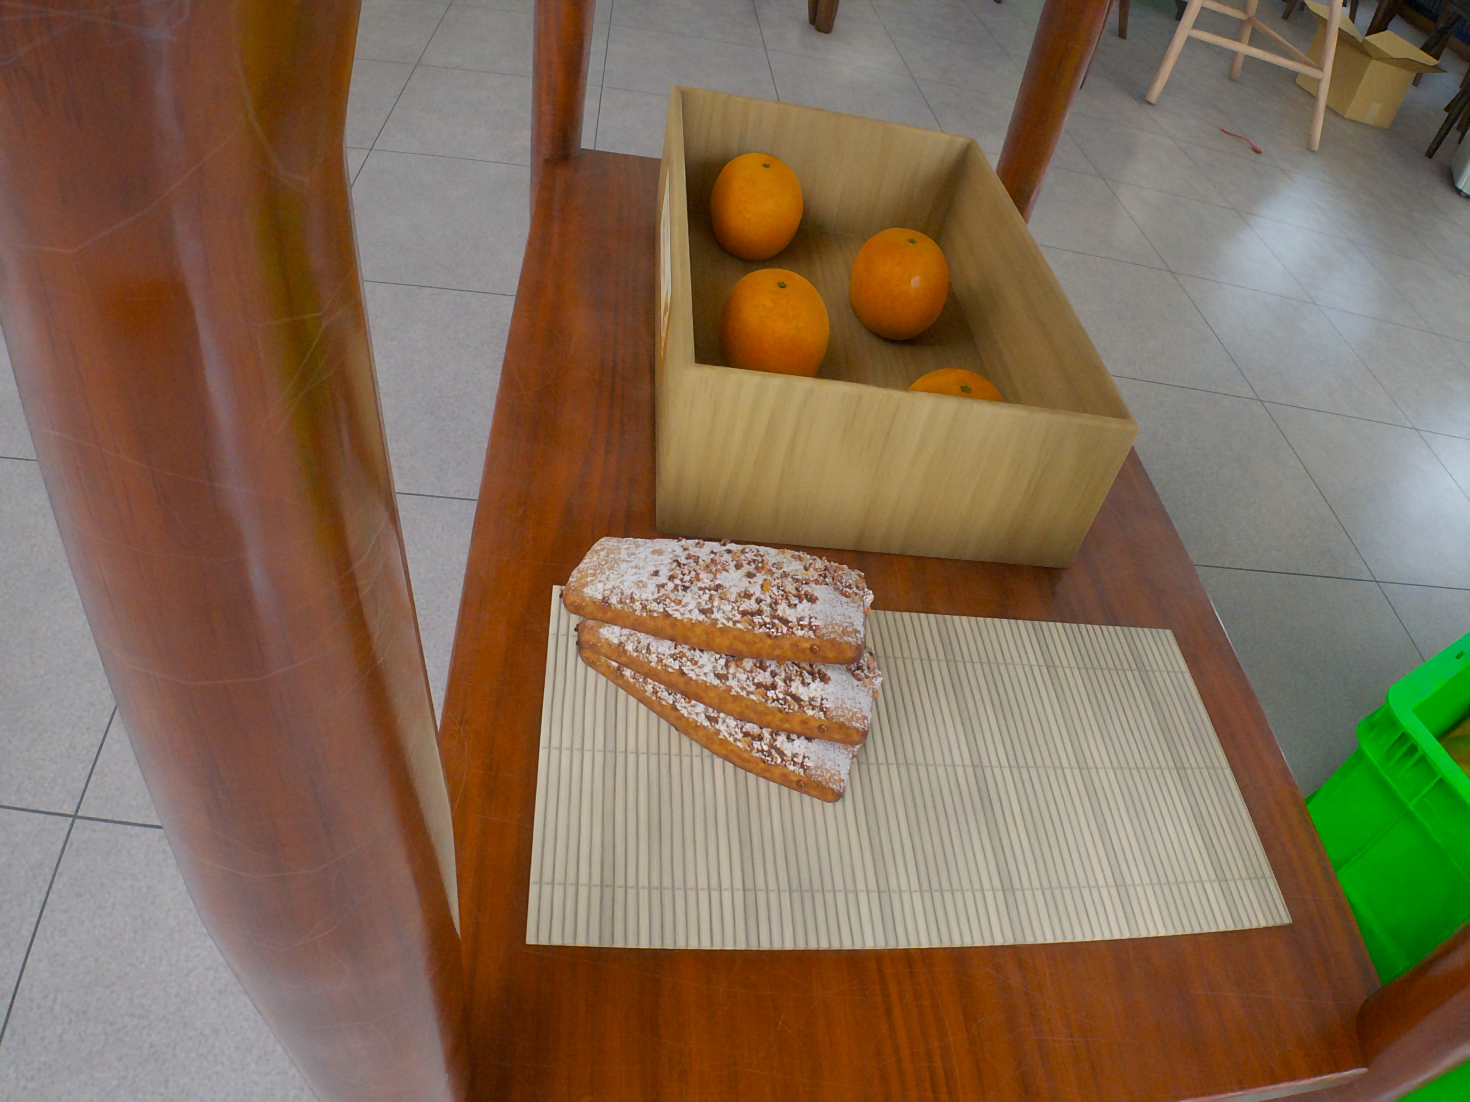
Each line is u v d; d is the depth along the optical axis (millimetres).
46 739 615
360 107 1379
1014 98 1976
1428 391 1444
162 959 538
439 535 825
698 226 808
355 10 90
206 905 163
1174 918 441
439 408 939
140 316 88
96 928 539
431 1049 233
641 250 780
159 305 88
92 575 110
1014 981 410
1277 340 1430
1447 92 3749
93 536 105
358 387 118
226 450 101
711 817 438
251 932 162
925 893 430
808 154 797
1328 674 918
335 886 158
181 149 79
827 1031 381
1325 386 1360
